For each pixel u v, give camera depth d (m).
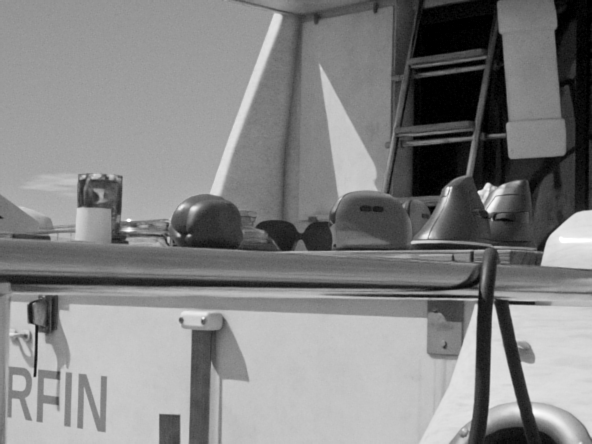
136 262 0.601
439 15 5.117
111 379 1.466
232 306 1.327
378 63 5.165
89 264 0.581
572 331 1.005
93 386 1.490
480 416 0.779
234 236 1.452
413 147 5.181
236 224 1.457
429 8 5.176
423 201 4.677
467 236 1.215
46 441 1.551
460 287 0.792
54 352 1.548
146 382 1.421
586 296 0.908
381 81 5.149
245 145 5.357
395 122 4.932
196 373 1.338
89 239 1.814
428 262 0.777
